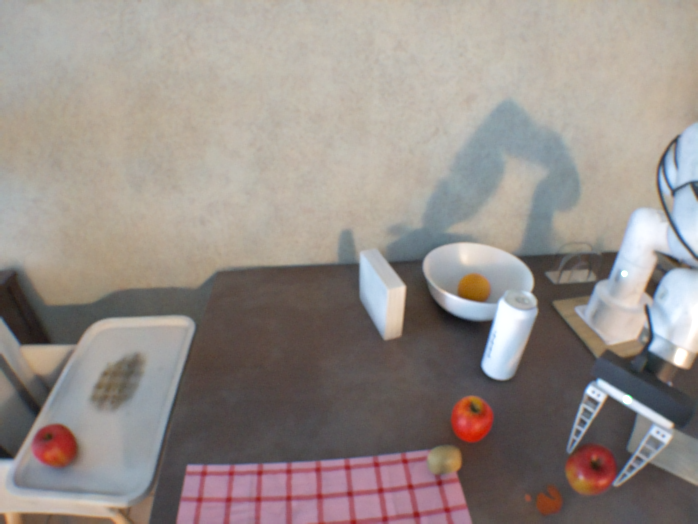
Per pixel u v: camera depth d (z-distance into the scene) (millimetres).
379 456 556
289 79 755
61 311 1001
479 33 735
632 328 726
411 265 1000
